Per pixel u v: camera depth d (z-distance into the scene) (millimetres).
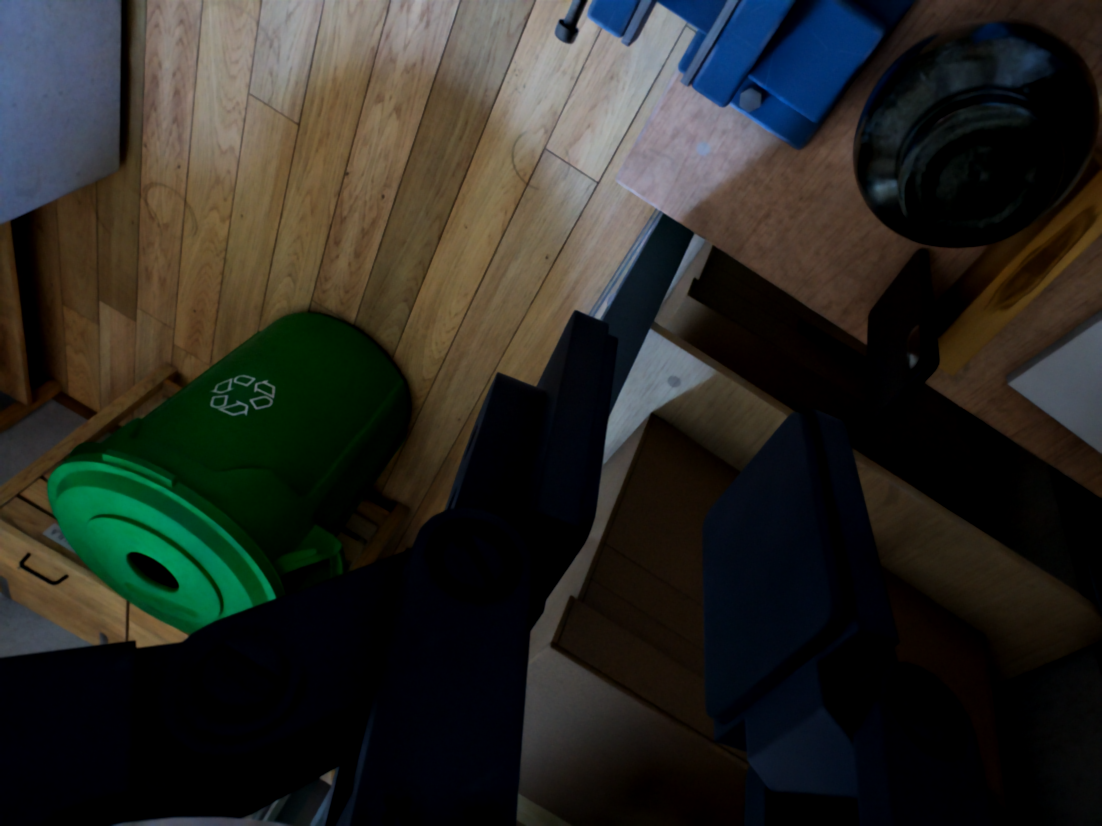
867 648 82
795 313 826
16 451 2485
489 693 61
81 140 1684
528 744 512
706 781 464
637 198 1515
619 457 615
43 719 54
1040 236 462
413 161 1627
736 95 501
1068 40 437
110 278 2194
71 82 1565
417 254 1780
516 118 1491
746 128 525
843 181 526
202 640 60
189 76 1675
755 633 96
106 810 54
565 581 521
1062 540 741
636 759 476
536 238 1649
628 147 1455
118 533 1538
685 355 565
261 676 59
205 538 1467
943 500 962
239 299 2074
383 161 1651
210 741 55
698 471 592
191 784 56
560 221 1603
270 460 1625
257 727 57
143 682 60
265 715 58
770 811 88
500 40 1406
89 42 1548
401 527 2512
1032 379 560
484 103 1493
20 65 1429
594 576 480
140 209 1980
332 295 1951
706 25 441
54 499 1617
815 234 556
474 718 59
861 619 80
